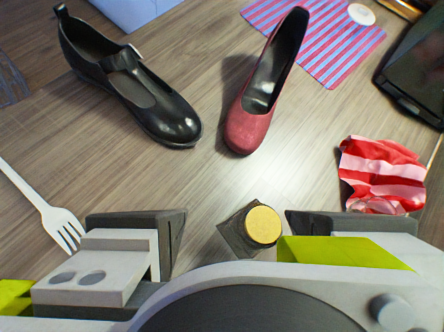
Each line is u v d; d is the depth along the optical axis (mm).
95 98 380
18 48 1410
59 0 1587
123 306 53
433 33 385
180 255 322
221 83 435
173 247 100
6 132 338
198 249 329
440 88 430
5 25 1449
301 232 104
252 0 530
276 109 436
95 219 80
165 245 87
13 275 283
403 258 58
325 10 561
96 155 349
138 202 337
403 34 585
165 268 87
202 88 424
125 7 1295
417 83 447
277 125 424
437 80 424
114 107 381
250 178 380
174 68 428
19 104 355
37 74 1374
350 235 70
